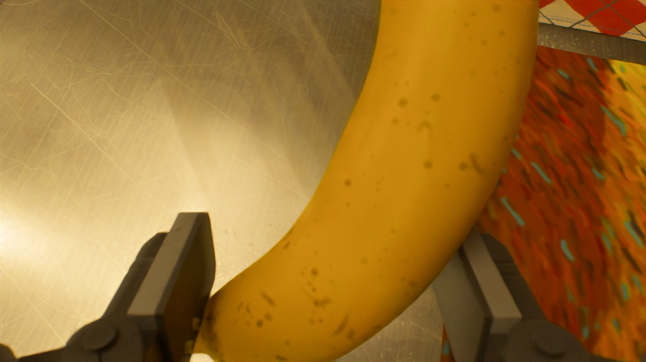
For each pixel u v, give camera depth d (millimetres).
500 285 88
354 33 284
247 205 233
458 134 82
